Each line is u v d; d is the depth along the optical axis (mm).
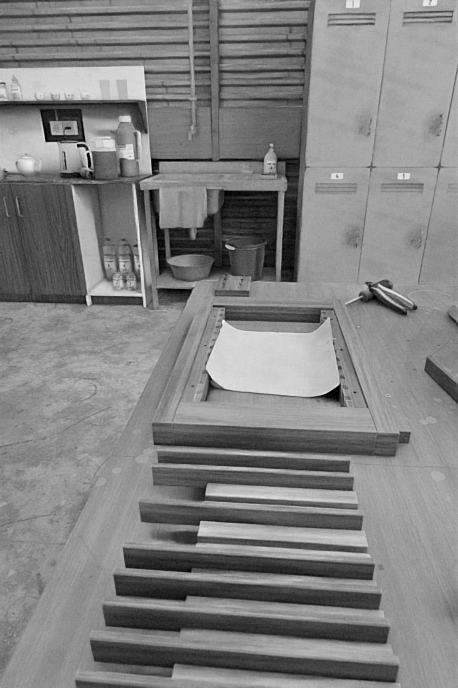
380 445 521
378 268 2947
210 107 3117
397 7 2351
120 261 3316
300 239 2926
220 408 559
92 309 3134
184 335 842
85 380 2241
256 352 771
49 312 3086
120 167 3009
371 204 2780
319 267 2977
